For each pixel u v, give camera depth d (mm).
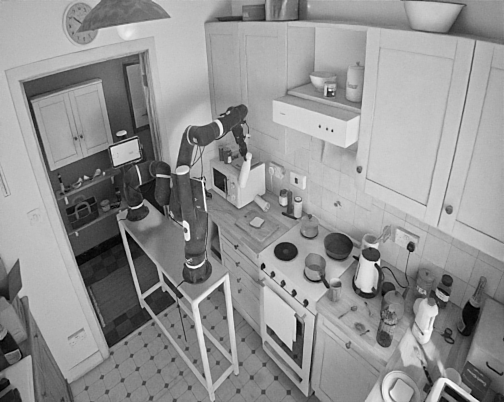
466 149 1119
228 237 2469
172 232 2272
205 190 2555
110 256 3604
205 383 2186
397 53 1242
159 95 2214
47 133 2698
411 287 1765
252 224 2309
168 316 2873
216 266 1961
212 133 1805
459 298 1598
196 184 1641
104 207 3399
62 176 3077
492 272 1407
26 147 1657
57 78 2776
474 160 1111
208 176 2789
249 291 2438
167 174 2014
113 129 3362
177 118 2396
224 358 2506
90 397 2203
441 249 1617
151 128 2415
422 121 1244
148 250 2110
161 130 2306
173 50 2201
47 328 2043
